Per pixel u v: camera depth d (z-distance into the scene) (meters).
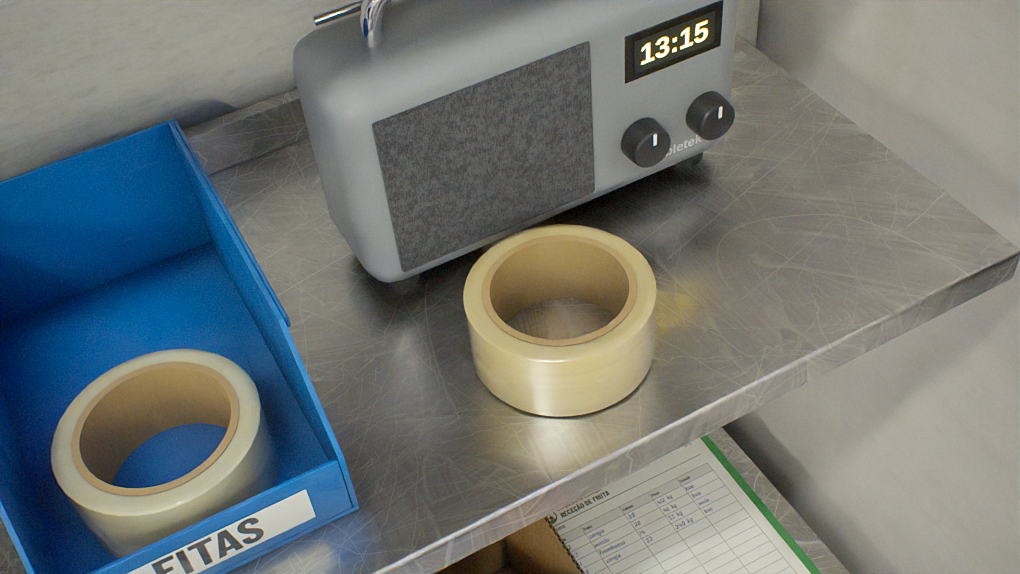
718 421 0.630
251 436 0.563
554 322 0.669
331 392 0.646
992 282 0.685
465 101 0.608
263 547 0.570
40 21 0.684
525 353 0.591
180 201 0.706
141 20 0.714
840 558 1.258
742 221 0.715
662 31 0.647
